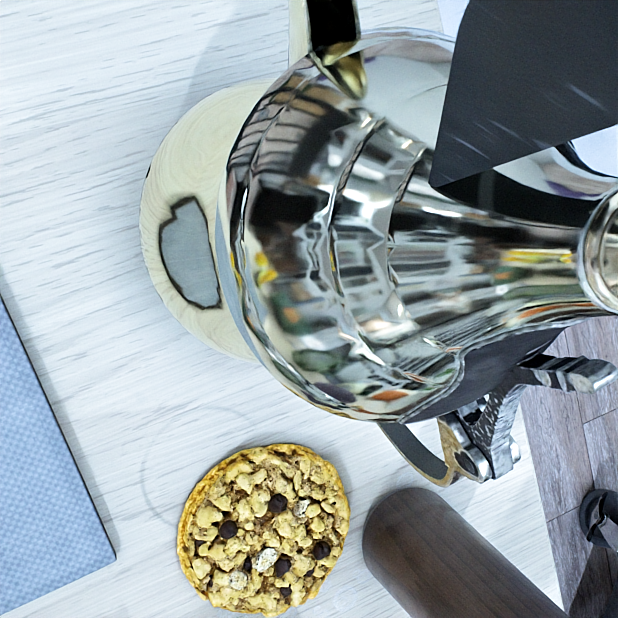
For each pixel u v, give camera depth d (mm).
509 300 105
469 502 363
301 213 125
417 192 112
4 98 259
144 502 301
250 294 139
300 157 127
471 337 117
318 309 128
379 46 138
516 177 104
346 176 121
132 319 287
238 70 287
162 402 297
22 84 260
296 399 319
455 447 177
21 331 273
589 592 1419
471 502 363
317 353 136
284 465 310
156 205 221
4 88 258
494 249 102
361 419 159
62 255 274
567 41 51
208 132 210
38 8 258
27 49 259
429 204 111
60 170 269
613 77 52
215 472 305
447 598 271
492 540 372
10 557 279
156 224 221
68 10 262
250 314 141
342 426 330
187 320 233
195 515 302
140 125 277
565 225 93
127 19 269
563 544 1374
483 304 109
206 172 198
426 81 126
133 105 275
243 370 308
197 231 199
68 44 264
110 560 294
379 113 123
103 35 267
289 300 132
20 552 280
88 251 277
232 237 138
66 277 276
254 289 137
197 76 282
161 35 275
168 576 310
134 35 271
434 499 333
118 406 291
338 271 122
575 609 1412
